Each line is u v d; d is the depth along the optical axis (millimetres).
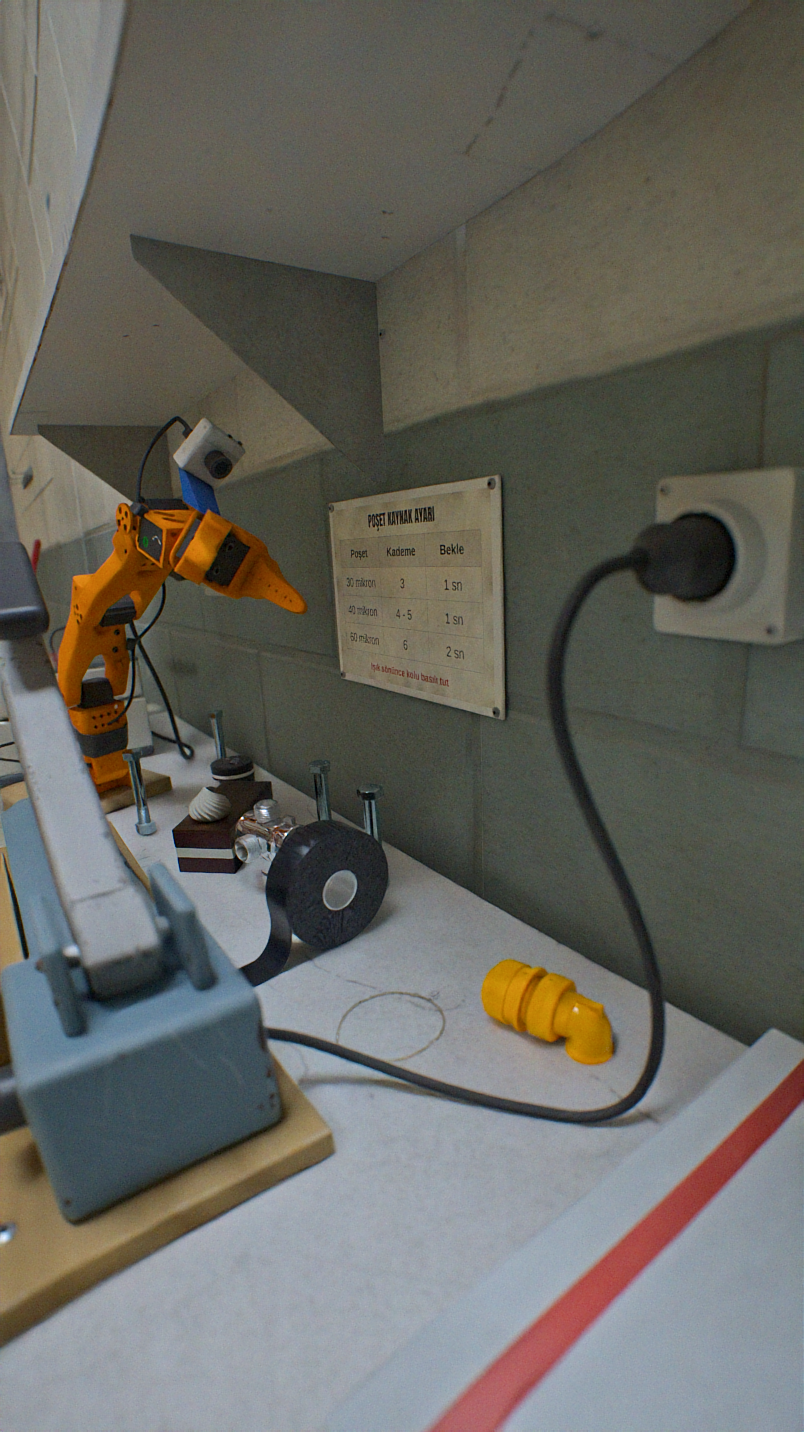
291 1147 266
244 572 461
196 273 393
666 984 388
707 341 287
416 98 272
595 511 360
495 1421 167
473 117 285
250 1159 260
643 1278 199
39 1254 221
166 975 269
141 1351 205
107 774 675
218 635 917
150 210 345
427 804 564
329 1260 232
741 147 255
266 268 417
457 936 450
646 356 314
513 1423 167
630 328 314
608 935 421
